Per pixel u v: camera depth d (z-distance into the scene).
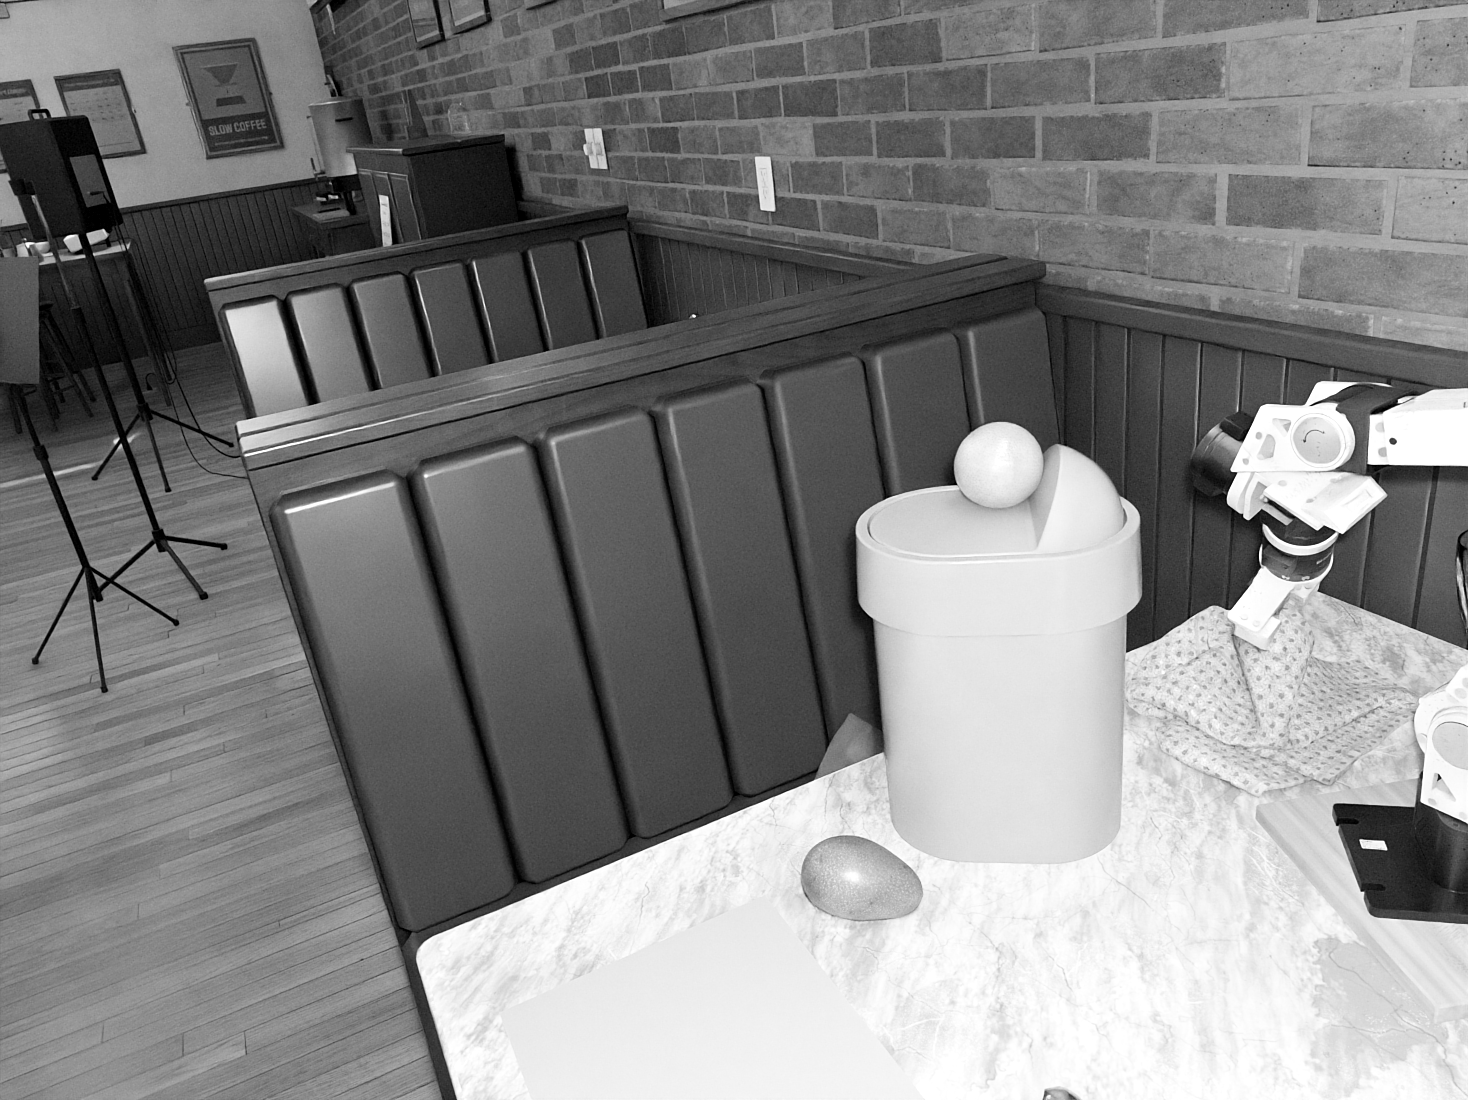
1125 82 1.443
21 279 2.909
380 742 1.322
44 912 2.269
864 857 0.893
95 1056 1.888
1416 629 1.269
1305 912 0.864
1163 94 1.394
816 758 1.581
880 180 2.015
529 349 3.050
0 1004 2.037
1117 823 0.967
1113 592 0.842
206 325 8.242
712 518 1.450
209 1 7.632
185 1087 1.801
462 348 2.977
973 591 0.843
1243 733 1.045
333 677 1.293
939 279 1.593
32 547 4.436
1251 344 1.337
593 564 1.394
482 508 1.324
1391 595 1.285
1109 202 1.530
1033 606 0.838
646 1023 0.847
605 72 3.096
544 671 1.391
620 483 1.390
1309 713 1.056
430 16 4.669
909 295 1.533
